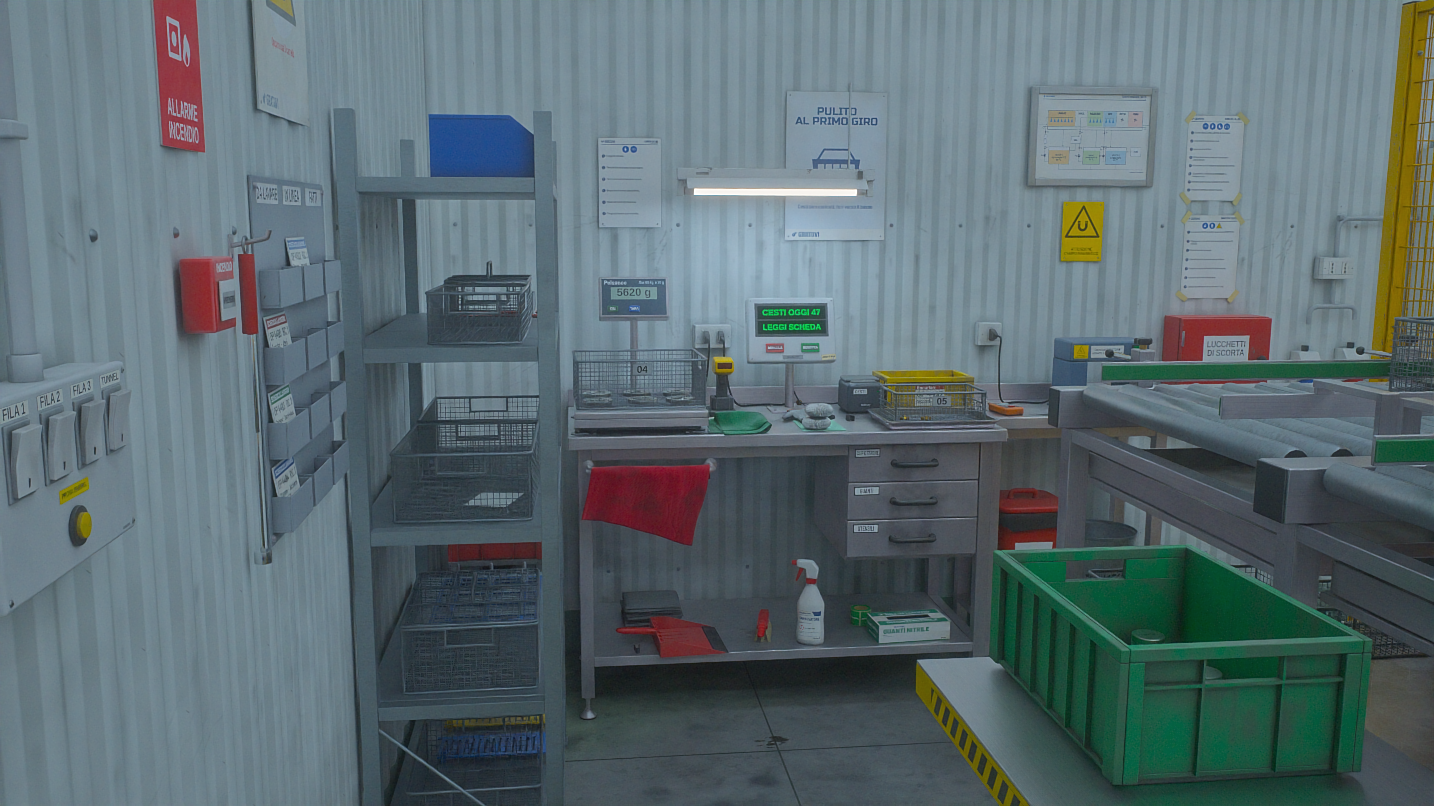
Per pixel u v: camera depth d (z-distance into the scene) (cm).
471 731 325.0
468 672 265.5
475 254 396.5
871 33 400.9
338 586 232.6
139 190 129.9
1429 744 204.6
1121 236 422.5
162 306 134.6
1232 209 426.1
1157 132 417.8
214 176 155.9
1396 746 203.7
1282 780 135.8
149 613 129.0
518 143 238.4
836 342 415.7
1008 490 421.9
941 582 434.7
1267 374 235.5
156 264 133.3
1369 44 422.7
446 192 235.8
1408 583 148.9
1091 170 416.4
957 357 422.4
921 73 405.0
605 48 392.0
